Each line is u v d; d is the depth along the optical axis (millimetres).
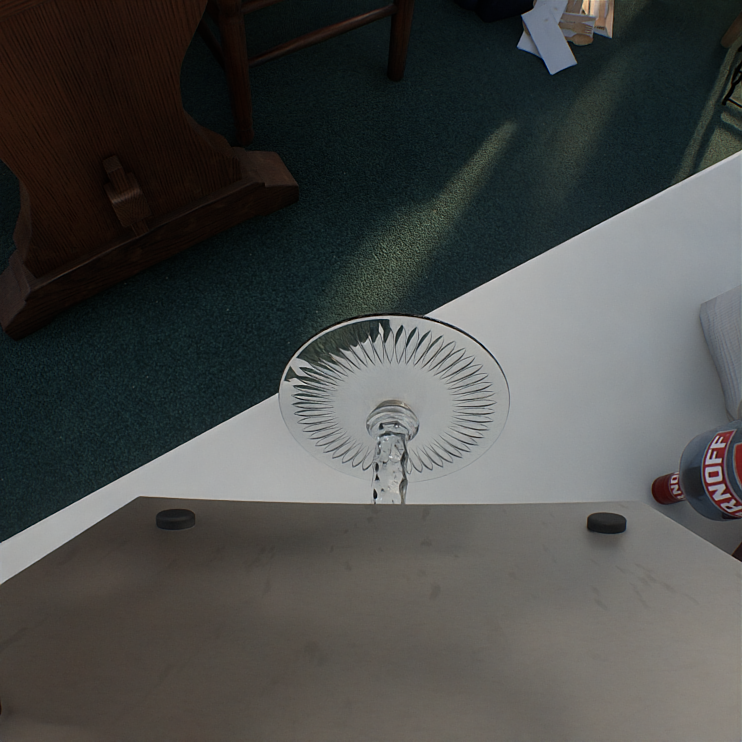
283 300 1061
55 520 258
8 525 902
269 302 1058
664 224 335
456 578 70
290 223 1110
